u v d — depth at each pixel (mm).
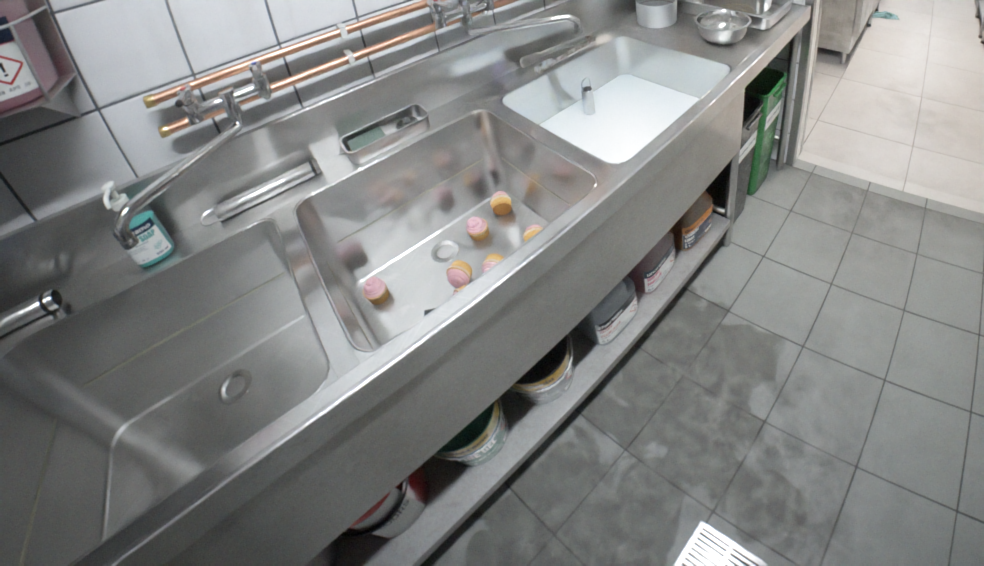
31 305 282
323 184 751
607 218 795
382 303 758
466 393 544
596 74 1472
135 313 396
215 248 535
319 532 304
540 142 959
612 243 850
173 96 527
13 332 254
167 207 520
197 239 532
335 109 844
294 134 761
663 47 1446
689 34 1539
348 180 789
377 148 863
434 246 947
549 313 707
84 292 355
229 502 219
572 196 937
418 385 465
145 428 350
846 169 2006
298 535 280
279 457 274
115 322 366
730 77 1232
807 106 2051
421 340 461
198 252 507
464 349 539
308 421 314
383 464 403
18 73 283
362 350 430
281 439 284
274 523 260
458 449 600
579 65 1395
